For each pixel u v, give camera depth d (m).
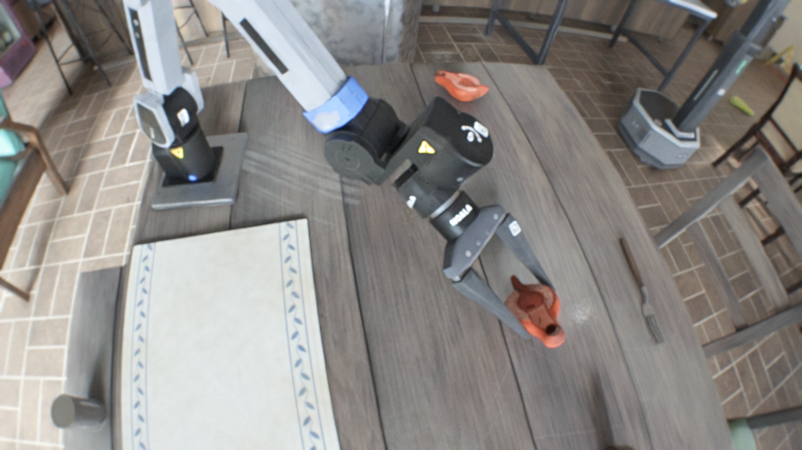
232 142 0.553
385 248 0.492
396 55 1.266
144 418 0.329
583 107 1.965
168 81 0.345
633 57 2.518
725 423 0.373
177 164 0.470
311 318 0.426
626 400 0.398
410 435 0.367
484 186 0.565
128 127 1.583
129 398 0.338
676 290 0.494
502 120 0.657
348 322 0.433
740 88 2.772
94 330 0.644
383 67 0.715
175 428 0.331
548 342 0.348
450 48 2.140
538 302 0.395
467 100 0.663
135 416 0.328
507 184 0.572
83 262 1.162
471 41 2.224
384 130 0.336
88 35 1.780
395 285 0.465
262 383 0.377
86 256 1.178
